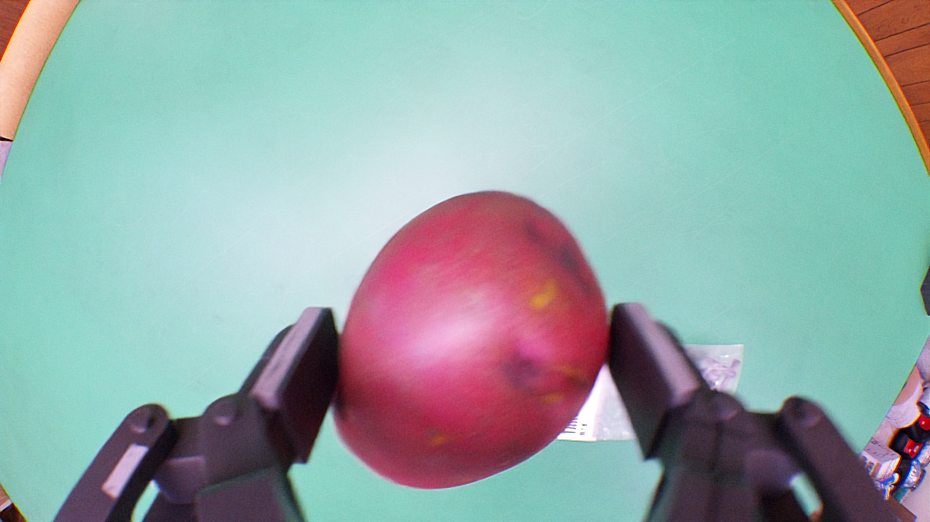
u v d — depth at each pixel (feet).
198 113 1.060
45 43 1.071
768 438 0.184
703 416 0.193
